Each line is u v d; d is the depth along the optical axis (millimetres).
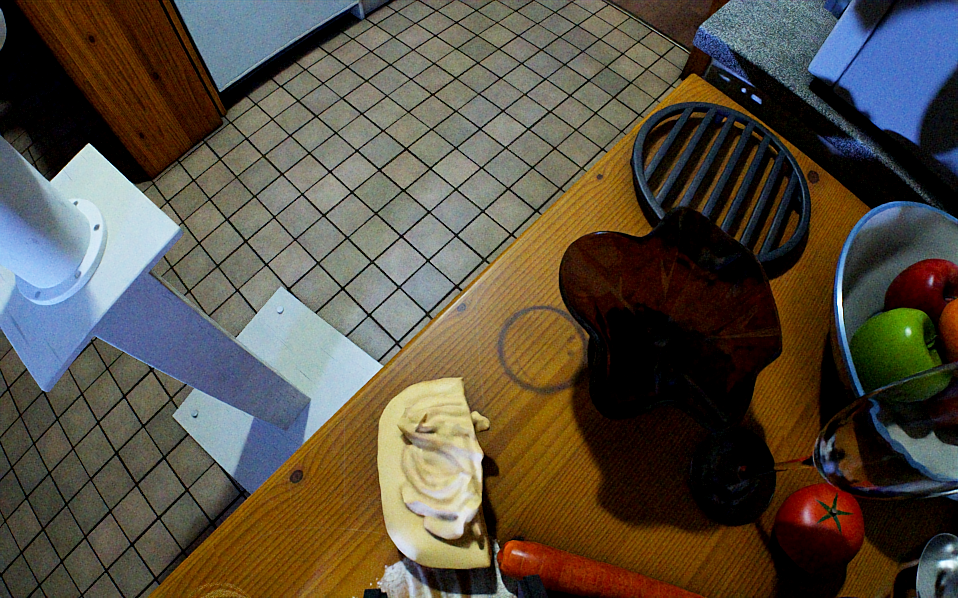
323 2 1538
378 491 336
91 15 957
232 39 1369
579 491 341
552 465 348
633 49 1746
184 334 652
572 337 387
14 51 1723
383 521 328
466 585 313
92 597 956
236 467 1111
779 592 312
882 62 383
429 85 1622
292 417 1144
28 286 429
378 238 1385
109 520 1040
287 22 1486
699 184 430
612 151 461
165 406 1168
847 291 377
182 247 1351
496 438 354
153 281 550
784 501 320
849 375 301
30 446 1089
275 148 1499
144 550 1021
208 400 1171
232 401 863
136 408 1160
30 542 988
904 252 387
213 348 732
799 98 461
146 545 1026
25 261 384
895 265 391
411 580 313
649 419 363
